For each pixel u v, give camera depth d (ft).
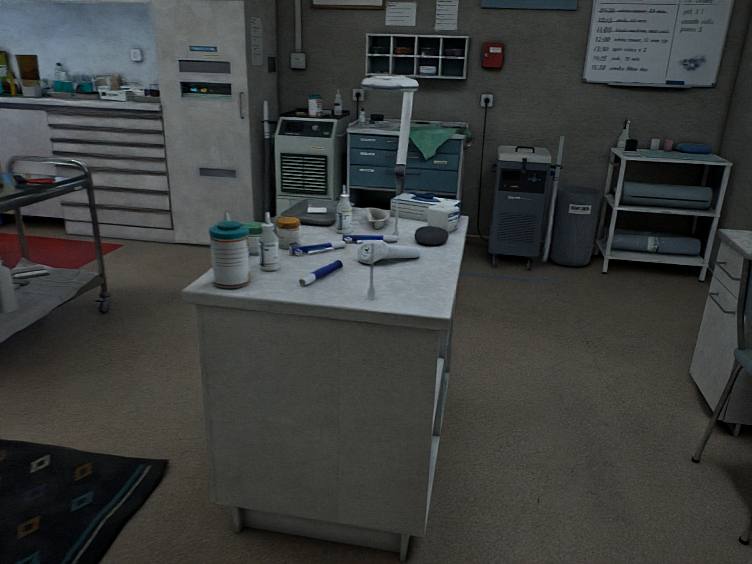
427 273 5.758
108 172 14.480
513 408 8.427
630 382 9.194
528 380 9.160
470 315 11.351
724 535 6.297
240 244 5.145
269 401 5.498
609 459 7.426
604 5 13.074
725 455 7.569
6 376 8.825
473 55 13.940
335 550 5.956
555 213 14.834
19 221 10.786
